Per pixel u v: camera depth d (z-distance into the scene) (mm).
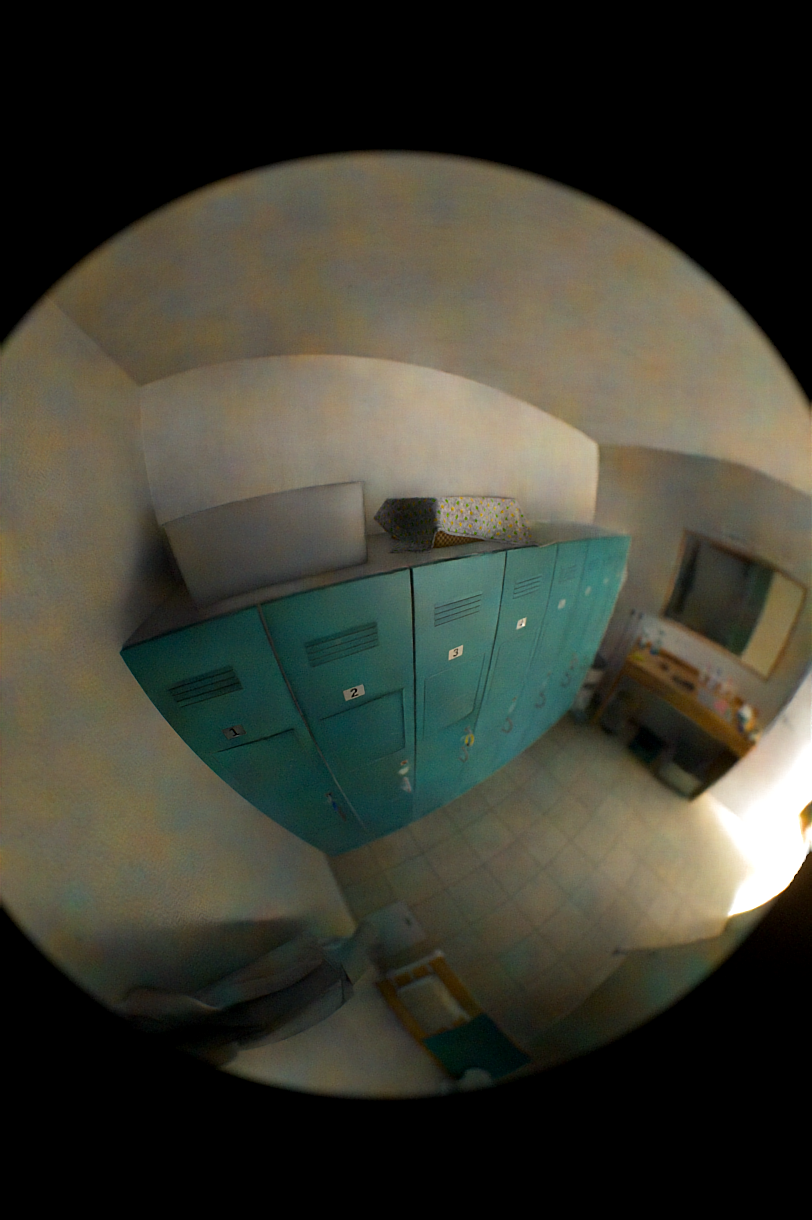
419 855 1182
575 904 624
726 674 756
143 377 280
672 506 971
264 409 564
